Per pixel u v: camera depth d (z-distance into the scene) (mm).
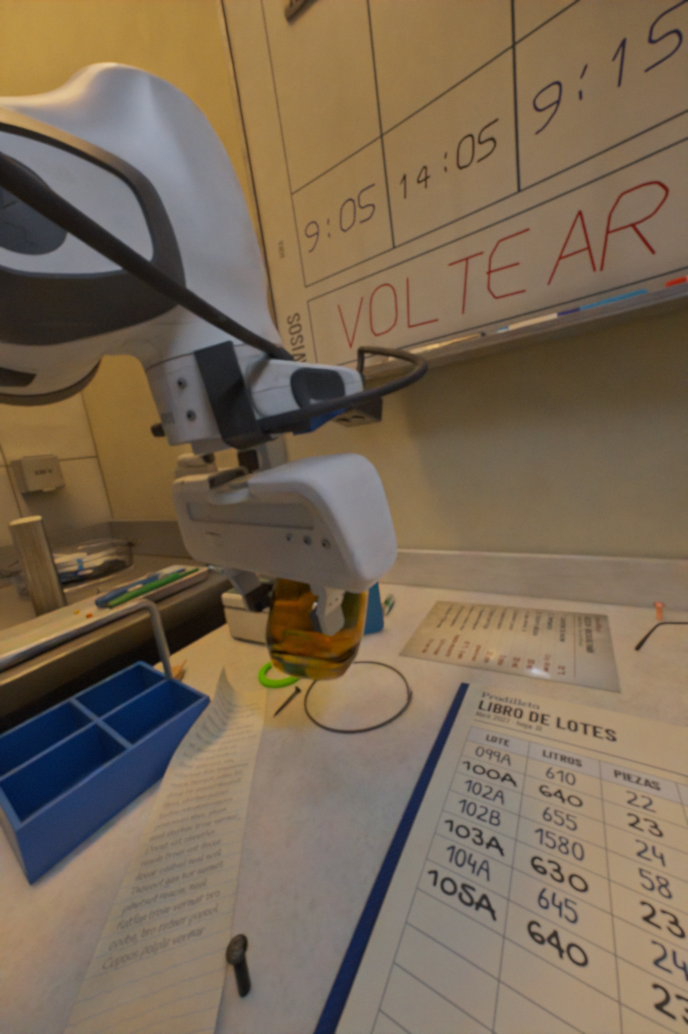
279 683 411
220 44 625
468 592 580
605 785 247
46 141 147
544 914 190
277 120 582
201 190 196
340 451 671
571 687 350
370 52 495
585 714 305
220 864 242
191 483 290
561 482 498
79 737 325
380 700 370
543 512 518
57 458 997
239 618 517
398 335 554
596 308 379
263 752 326
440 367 549
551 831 225
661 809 230
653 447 440
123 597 645
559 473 497
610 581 478
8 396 240
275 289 649
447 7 444
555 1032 157
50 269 150
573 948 178
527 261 451
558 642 419
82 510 1094
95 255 158
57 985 201
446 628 483
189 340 206
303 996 182
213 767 317
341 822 257
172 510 984
